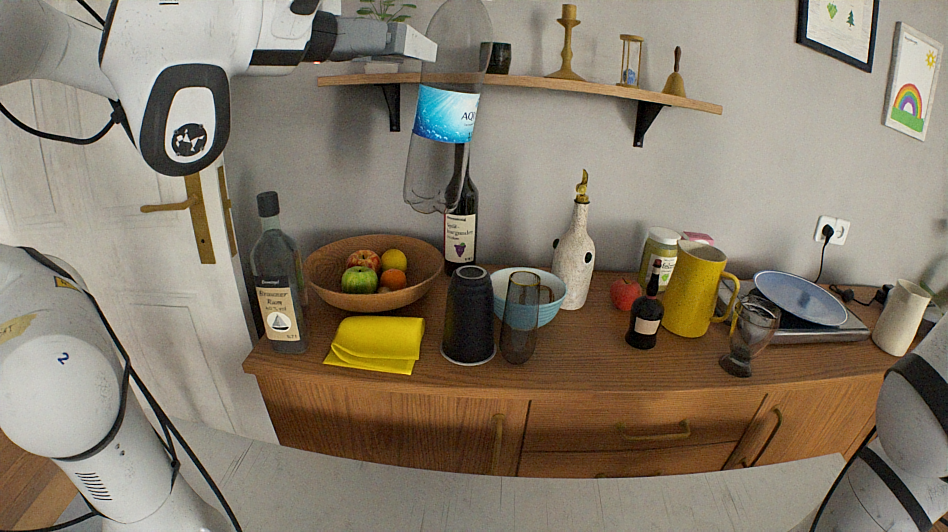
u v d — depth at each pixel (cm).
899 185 81.3
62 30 20.1
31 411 14.3
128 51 20.6
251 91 85.3
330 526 44.3
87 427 17.7
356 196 96.7
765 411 63.2
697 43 74.6
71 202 70.5
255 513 44.1
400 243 93.7
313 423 68.5
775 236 93.9
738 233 94.6
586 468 70.5
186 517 32.6
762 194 89.1
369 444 69.9
